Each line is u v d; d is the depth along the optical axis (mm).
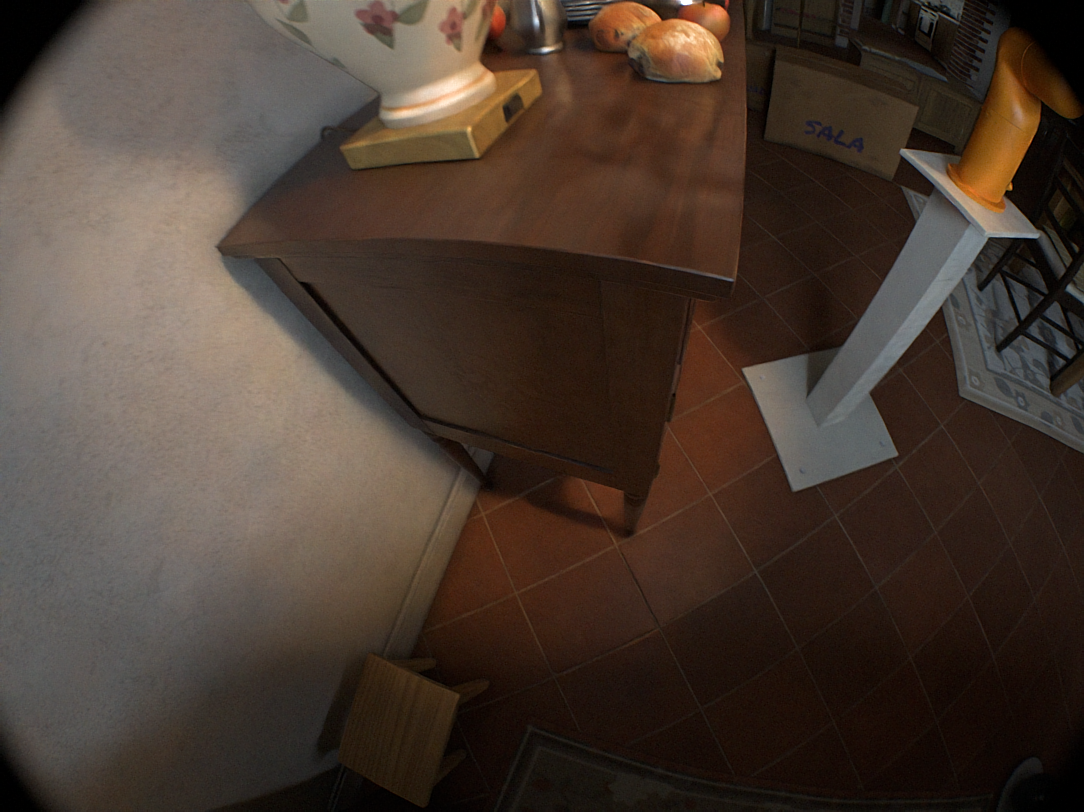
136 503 327
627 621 993
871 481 1003
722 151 246
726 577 991
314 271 378
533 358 410
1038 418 890
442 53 227
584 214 232
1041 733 451
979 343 1076
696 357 1279
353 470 703
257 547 520
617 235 219
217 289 376
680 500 1101
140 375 310
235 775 466
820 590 918
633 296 269
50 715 177
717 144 251
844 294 1285
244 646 506
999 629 691
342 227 281
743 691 855
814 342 1227
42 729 158
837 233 1422
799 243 1424
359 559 772
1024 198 1387
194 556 413
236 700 486
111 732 257
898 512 944
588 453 600
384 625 908
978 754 541
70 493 244
